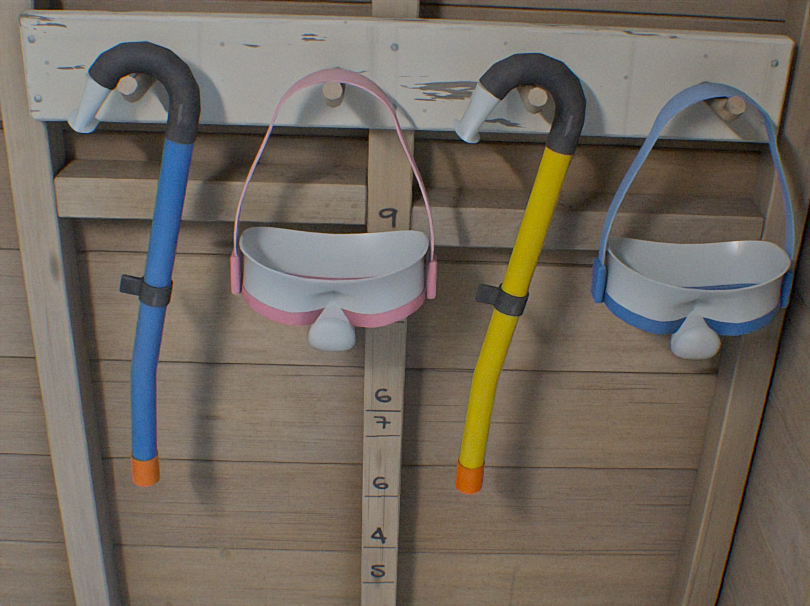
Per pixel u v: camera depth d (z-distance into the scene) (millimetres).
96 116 903
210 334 1082
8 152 936
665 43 883
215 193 959
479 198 992
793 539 1005
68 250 1007
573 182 1012
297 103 902
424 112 908
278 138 986
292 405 1123
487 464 1164
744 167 1008
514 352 1098
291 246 953
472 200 987
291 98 900
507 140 992
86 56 879
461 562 1229
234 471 1162
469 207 974
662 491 1187
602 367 1109
